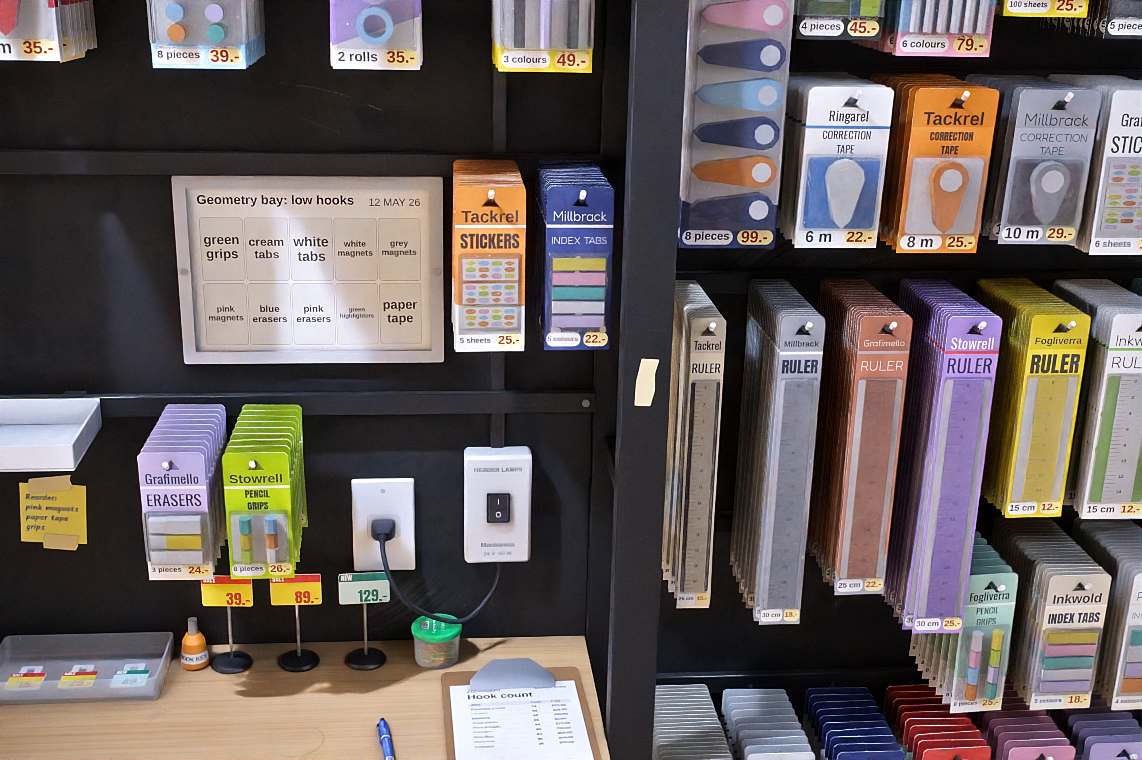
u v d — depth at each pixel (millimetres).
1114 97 1367
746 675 1735
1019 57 1544
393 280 1555
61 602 1650
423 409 1583
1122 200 1401
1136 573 1550
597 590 1693
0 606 1645
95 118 1475
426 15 1472
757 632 1749
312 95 1488
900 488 1563
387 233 1537
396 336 1576
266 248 1530
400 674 1625
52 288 1529
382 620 1696
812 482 1595
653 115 1287
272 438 1459
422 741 1493
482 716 1535
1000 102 1410
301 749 1473
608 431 1627
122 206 1507
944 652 1610
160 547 1423
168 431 1460
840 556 1501
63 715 1526
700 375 1414
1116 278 1608
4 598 1642
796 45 1517
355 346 1575
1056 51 1546
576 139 1529
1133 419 1482
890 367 1435
